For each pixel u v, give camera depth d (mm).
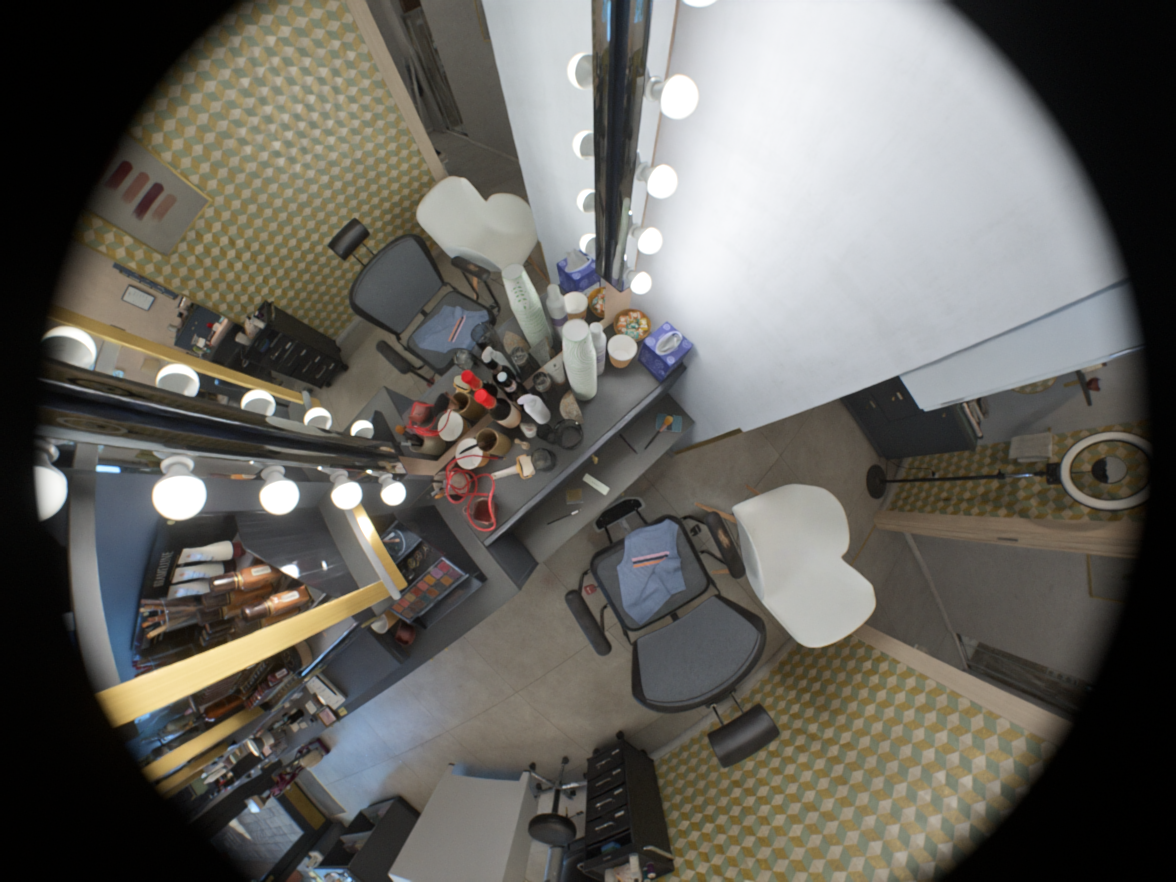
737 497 1594
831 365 374
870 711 608
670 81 153
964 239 104
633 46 133
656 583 1023
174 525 122
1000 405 702
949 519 901
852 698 731
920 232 140
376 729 1236
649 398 789
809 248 274
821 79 104
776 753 768
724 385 712
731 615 772
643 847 504
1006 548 622
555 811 896
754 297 426
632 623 1005
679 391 975
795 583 948
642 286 512
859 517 1529
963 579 983
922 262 158
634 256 490
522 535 967
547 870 771
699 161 294
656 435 998
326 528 362
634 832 579
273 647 139
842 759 522
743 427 770
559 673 1399
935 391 252
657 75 162
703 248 435
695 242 438
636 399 786
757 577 879
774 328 436
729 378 671
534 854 957
